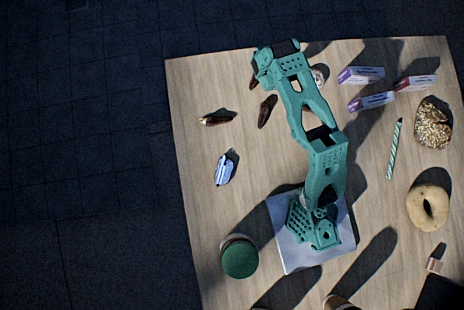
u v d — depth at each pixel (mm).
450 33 1636
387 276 588
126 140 1413
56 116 1395
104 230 1365
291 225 553
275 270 572
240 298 561
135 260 1363
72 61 1428
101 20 1462
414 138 615
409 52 645
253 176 587
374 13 1594
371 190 603
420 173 617
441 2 1656
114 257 1356
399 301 584
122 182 1392
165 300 1355
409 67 640
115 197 1382
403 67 639
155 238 1382
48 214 1344
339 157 377
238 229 574
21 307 1286
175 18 1494
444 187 619
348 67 565
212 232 570
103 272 1344
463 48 1634
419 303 579
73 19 1451
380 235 595
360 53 633
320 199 449
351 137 611
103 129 1409
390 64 637
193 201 573
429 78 575
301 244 568
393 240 597
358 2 1592
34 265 1315
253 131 595
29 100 1390
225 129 591
